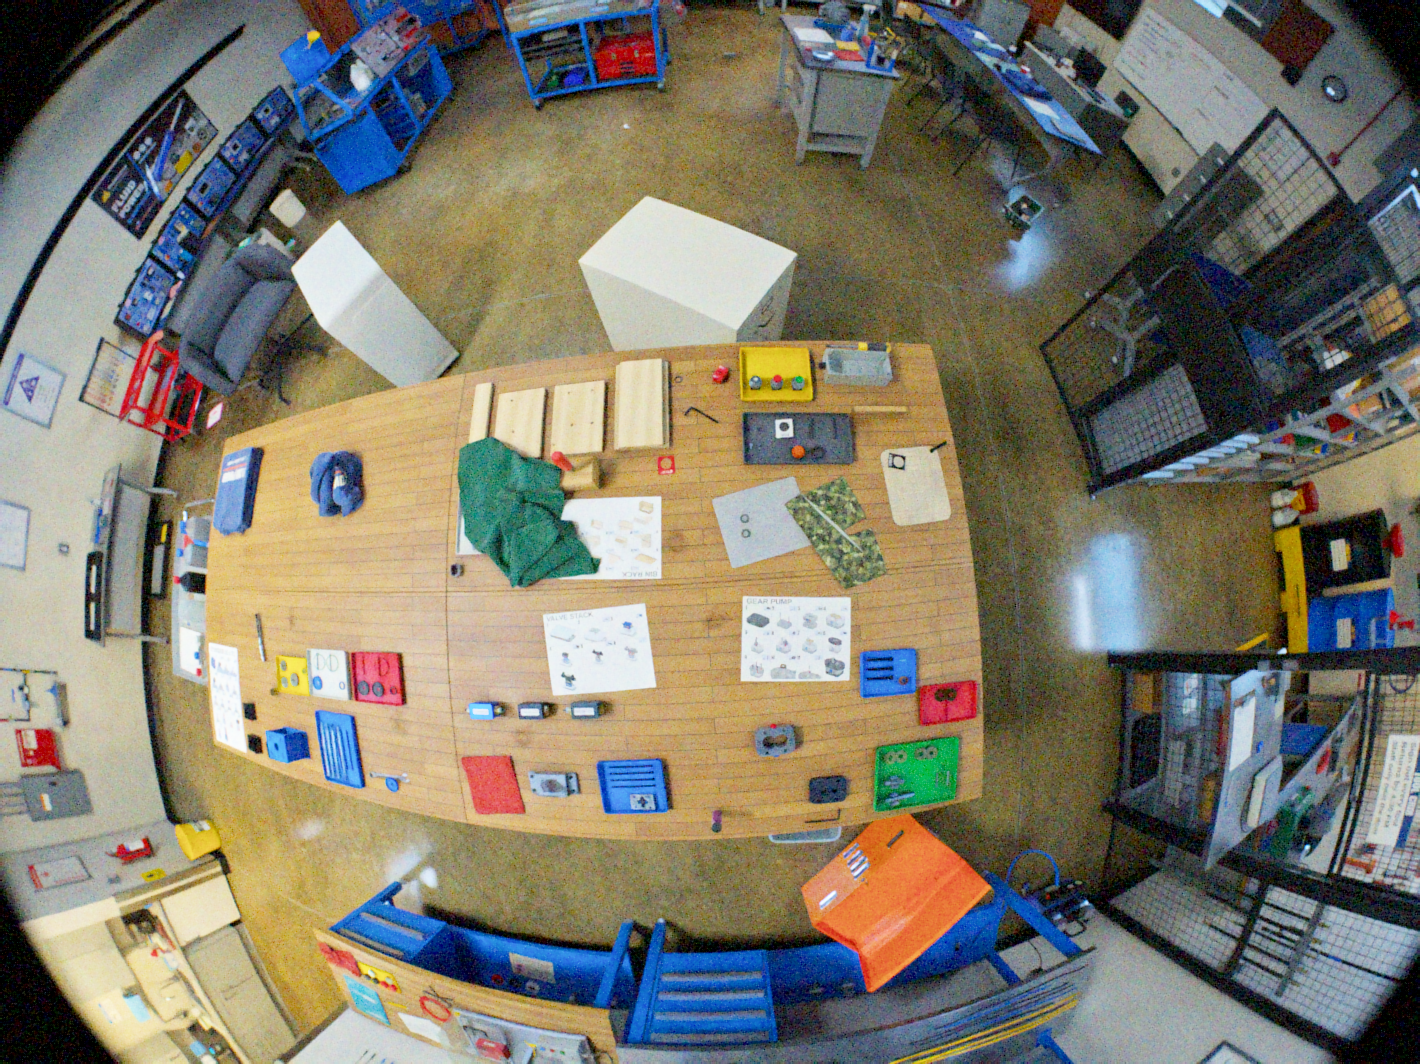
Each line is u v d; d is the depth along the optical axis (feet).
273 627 3.609
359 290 4.662
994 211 8.482
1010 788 6.083
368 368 7.473
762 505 3.921
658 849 5.929
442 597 3.740
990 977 4.493
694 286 5.074
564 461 3.419
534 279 7.809
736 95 9.261
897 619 3.753
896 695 3.628
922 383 4.185
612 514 3.902
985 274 8.004
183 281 5.679
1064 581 6.769
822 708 3.609
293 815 5.598
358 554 3.800
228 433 7.251
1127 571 6.805
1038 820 5.934
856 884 4.952
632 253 5.186
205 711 5.857
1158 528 6.979
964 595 3.794
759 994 3.751
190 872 3.548
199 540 3.781
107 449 4.608
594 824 3.380
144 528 6.290
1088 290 7.891
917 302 7.769
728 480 3.970
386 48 5.731
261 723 3.366
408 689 3.562
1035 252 8.254
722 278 5.102
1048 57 7.781
